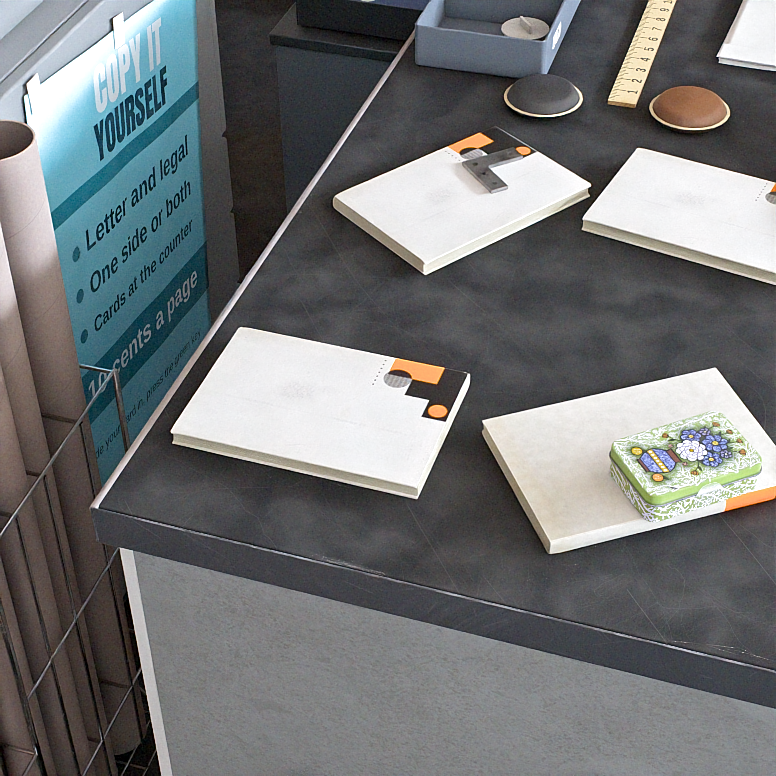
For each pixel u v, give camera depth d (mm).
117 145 1912
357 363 1296
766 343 1332
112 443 2076
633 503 1159
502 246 1450
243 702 1308
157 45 1964
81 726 1822
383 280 1411
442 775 1281
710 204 1473
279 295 1395
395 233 1442
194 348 2291
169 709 1353
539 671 1155
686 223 1448
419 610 1137
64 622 1785
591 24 1792
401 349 1333
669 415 1239
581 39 1764
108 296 1972
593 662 1110
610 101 1647
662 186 1498
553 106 1613
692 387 1265
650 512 1140
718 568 1131
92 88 1819
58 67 1740
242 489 1202
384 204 1481
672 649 1074
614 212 1464
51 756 1777
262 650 1252
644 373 1303
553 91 1628
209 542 1167
